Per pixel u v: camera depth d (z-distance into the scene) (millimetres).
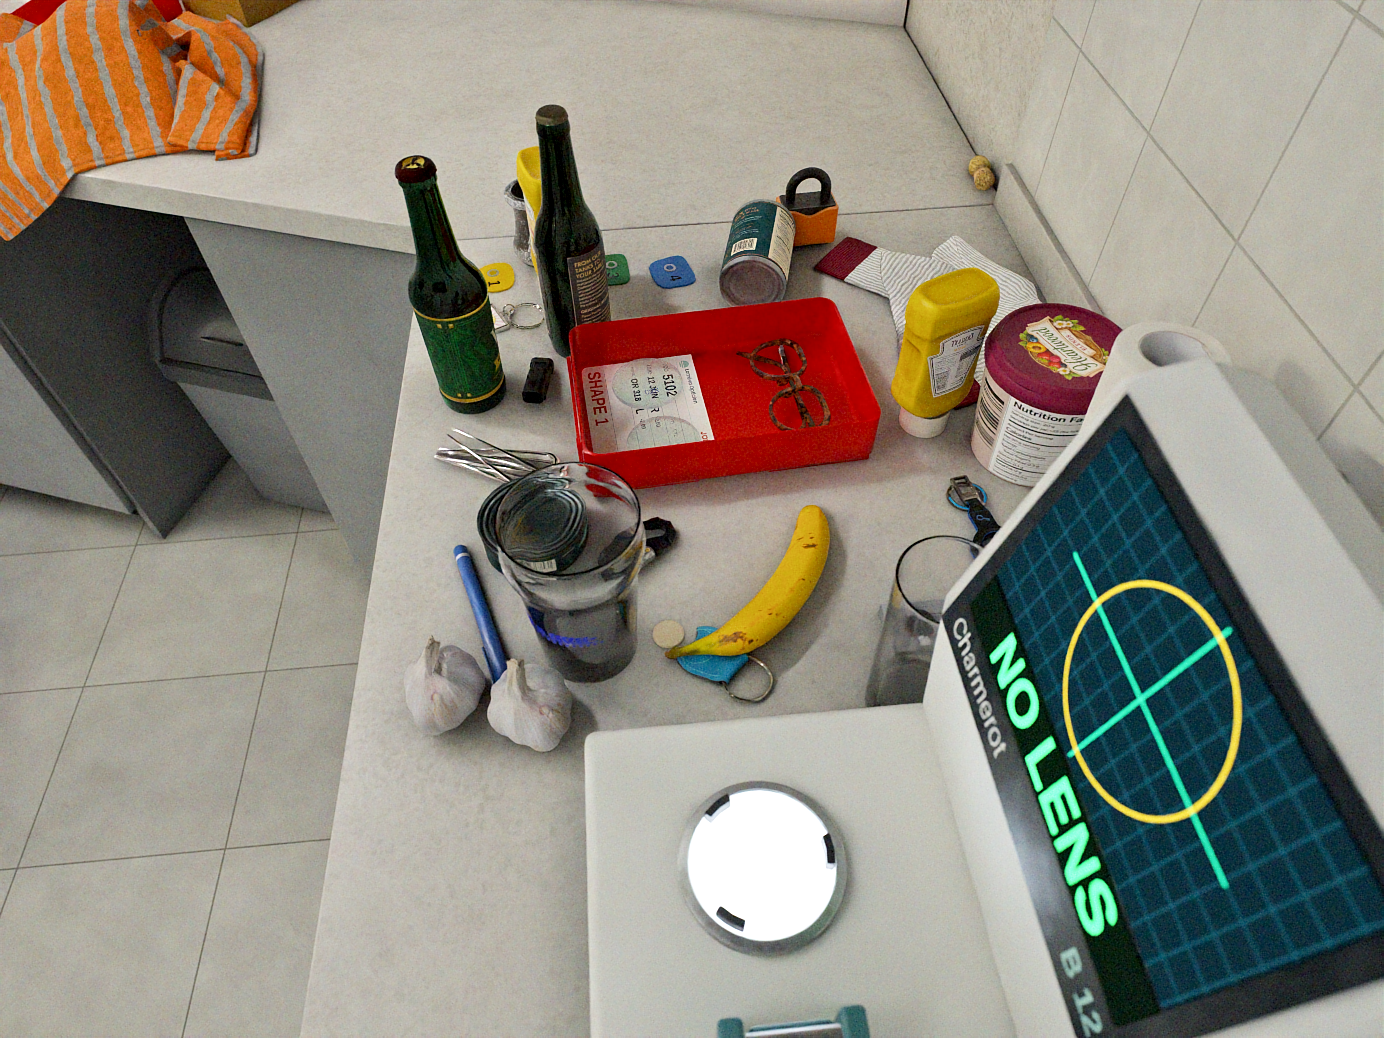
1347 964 245
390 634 679
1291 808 264
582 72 1246
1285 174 584
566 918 550
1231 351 650
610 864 497
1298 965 258
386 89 1224
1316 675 269
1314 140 558
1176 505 317
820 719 549
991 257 963
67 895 1441
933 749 535
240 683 1676
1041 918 365
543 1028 513
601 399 824
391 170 1094
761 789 516
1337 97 537
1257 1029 271
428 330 754
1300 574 287
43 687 1678
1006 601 407
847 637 671
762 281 880
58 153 1102
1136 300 766
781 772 528
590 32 1324
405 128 1157
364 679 656
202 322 1610
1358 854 244
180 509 1920
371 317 1178
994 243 978
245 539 1891
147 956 1382
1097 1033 330
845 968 462
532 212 836
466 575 699
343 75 1252
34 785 1558
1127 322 783
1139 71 735
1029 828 378
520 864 571
